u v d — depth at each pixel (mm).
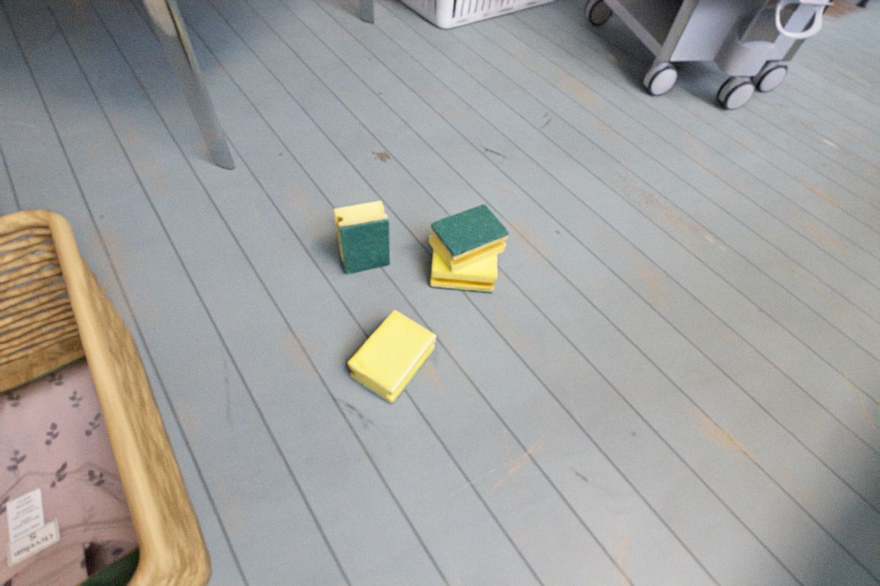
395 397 571
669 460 580
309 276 681
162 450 444
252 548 470
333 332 630
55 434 480
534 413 595
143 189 744
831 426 638
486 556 491
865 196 984
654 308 726
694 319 722
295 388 576
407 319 606
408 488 522
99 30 1005
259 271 675
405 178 838
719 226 865
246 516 486
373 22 1178
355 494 512
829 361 705
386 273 702
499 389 610
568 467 559
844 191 986
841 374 693
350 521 495
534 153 931
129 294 626
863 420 650
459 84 1054
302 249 710
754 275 798
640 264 780
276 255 697
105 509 445
